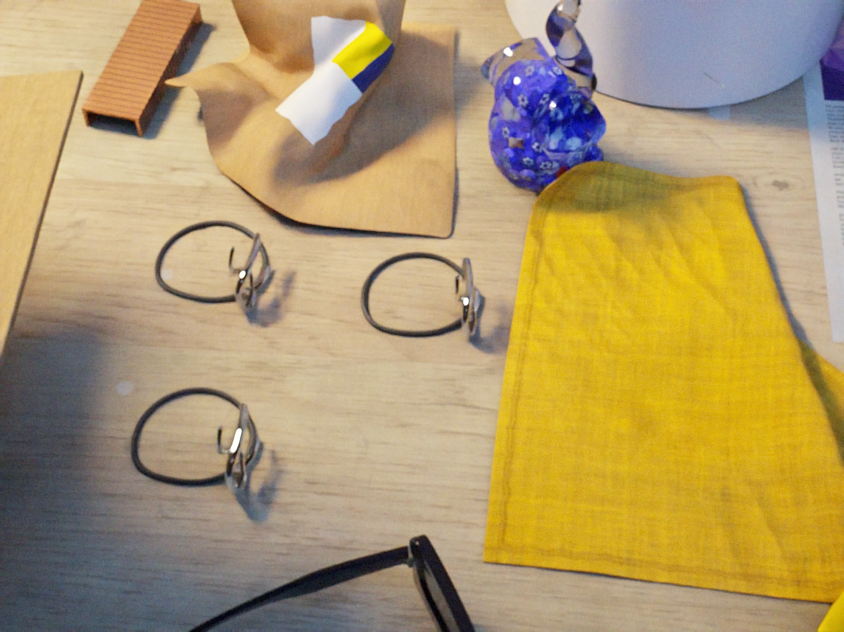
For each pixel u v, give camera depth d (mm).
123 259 827
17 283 572
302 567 705
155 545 713
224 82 885
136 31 924
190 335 793
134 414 761
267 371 778
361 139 883
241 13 899
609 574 700
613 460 741
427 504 727
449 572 703
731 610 690
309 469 740
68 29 949
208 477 734
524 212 848
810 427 731
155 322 799
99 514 724
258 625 686
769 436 740
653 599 694
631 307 801
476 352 785
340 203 841
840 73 919
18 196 603
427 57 916
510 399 764
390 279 817
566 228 838
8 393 770
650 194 853
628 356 781
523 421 756
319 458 744
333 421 758
